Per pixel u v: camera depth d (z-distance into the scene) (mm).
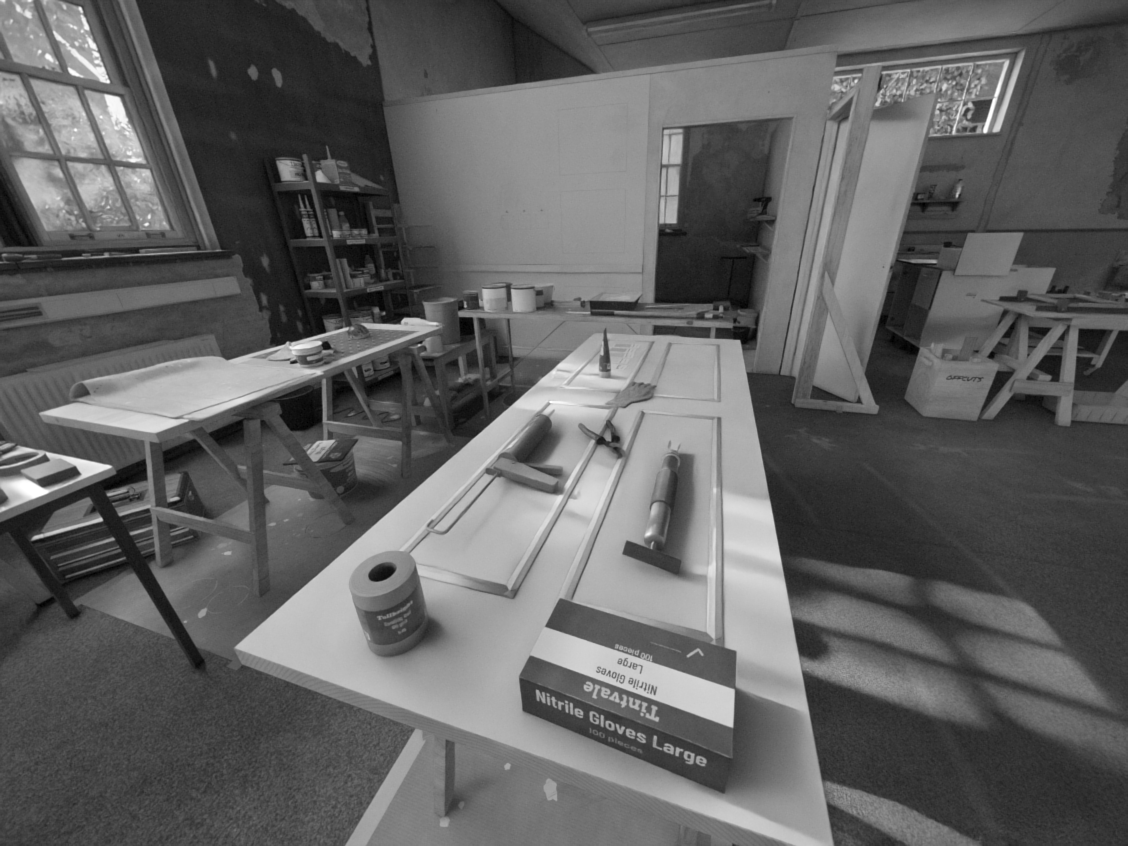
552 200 3863
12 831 986
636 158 3530
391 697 520
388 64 3984
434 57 4582
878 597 1561
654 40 4679
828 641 1401
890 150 2722
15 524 961
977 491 2156
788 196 3328
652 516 776
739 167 5968
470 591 671
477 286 4431
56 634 1483
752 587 667
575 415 1295
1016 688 1245
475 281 4415
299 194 3276
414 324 2728
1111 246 5164
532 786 1051
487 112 3726
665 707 442
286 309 3272
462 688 529
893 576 1652
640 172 3563
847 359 2958
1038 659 1325
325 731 1178
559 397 1436
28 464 1076
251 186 2934
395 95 4107
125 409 1426
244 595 1630
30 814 1016
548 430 1159
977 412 2891
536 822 987
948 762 1078
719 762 407
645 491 915
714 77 3167
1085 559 1709
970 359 2886
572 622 540
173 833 980
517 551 753
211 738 1166
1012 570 1665
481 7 5315
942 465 2393
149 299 2423
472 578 693
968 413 2909
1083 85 4708
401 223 4252
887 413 3058
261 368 1822
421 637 590
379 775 1080
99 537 1727
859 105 2436
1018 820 970
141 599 1621
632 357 1853
